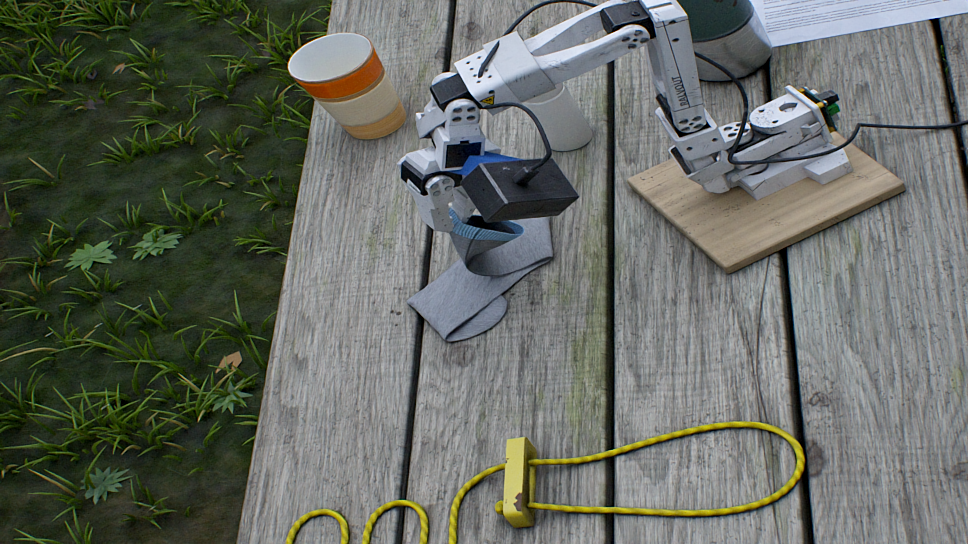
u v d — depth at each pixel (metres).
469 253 1.568
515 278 1.607
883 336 1.447
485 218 1.412
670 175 1.630
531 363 1.534
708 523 1.368
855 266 1.508
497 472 1.460
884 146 1.597
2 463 2.665
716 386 1.460
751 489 1.379
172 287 2.837
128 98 3.232
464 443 1.492
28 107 3.300
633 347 1.514
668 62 1.429
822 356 1.451
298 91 3.104
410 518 1.452
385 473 1.493
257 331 2.709
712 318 1.512
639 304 1.547
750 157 1.544
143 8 3.424
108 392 2.677
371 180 1.762
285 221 2.872
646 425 1.452
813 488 1.364
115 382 2.719
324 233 1.726
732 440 1.417
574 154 1.705
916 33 1.690
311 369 1.602
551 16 1.866
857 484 1.355
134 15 3.399
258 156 3.009
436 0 1.943
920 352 1.426
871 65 1.676
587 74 1.783
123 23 3.389
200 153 3.059
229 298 2.780
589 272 1.590
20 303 2.914
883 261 1.503
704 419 1.439
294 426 1.559
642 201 1.635
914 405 1.391
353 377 1.581
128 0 3.459
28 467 2.637
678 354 1.495
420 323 1.614
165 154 3.084
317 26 3.224
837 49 1.705
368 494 1.482
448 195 1.489
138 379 2.709
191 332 2.749
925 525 1.314
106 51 3.356
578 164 1.694
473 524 1.430
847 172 1.568
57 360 2.791
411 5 1.949
